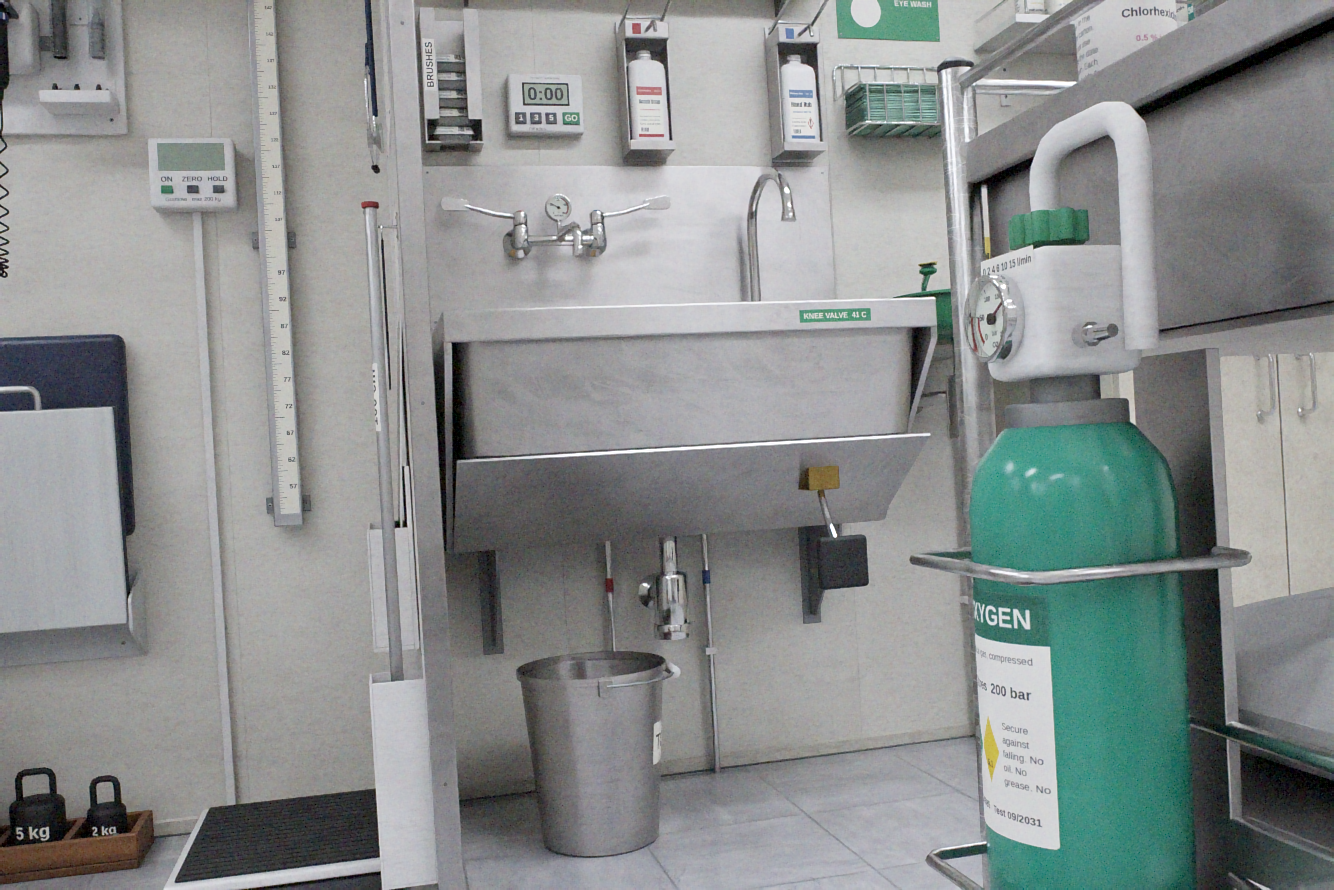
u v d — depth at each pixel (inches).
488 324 73.60
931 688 100.73
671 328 76.47
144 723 85.49
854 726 98.97
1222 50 21.64
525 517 81.07
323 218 89.05
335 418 89.08
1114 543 21.18
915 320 80.67
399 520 79.15
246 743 87.23
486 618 91.49
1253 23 20.84
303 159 88.75
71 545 79.94
